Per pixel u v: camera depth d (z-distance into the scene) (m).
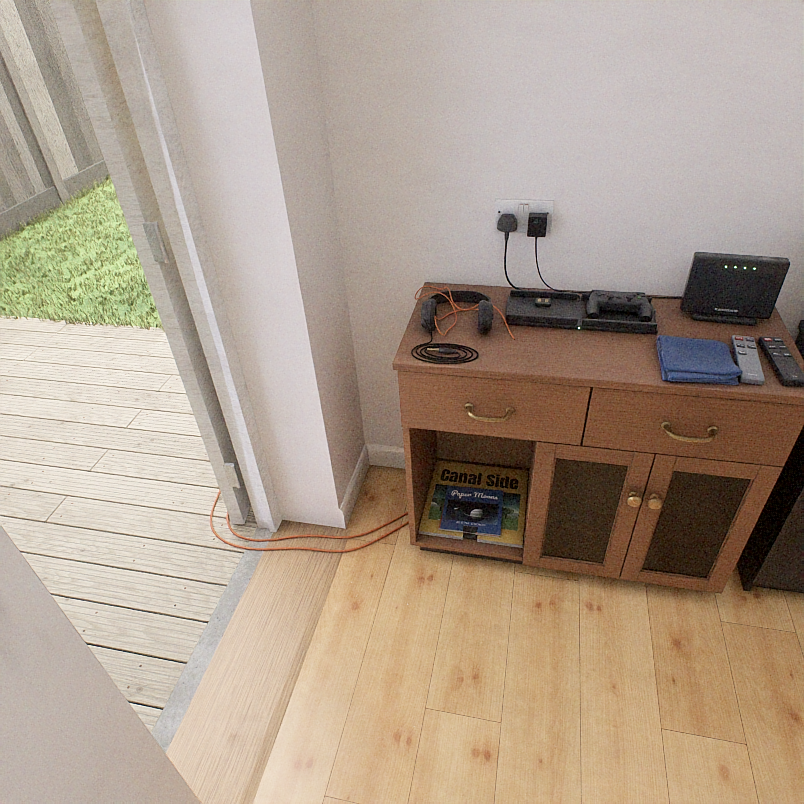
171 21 1.120
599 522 1.839
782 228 1.420
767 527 1.609
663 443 1.368
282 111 1.243
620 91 1.315
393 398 2.002
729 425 1.301
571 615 1.696
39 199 4.351
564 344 1.404
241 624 1.717
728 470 1.377
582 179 1.445
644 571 1.659
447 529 1.818
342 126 1.486
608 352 1.370
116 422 2.475
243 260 1.413
